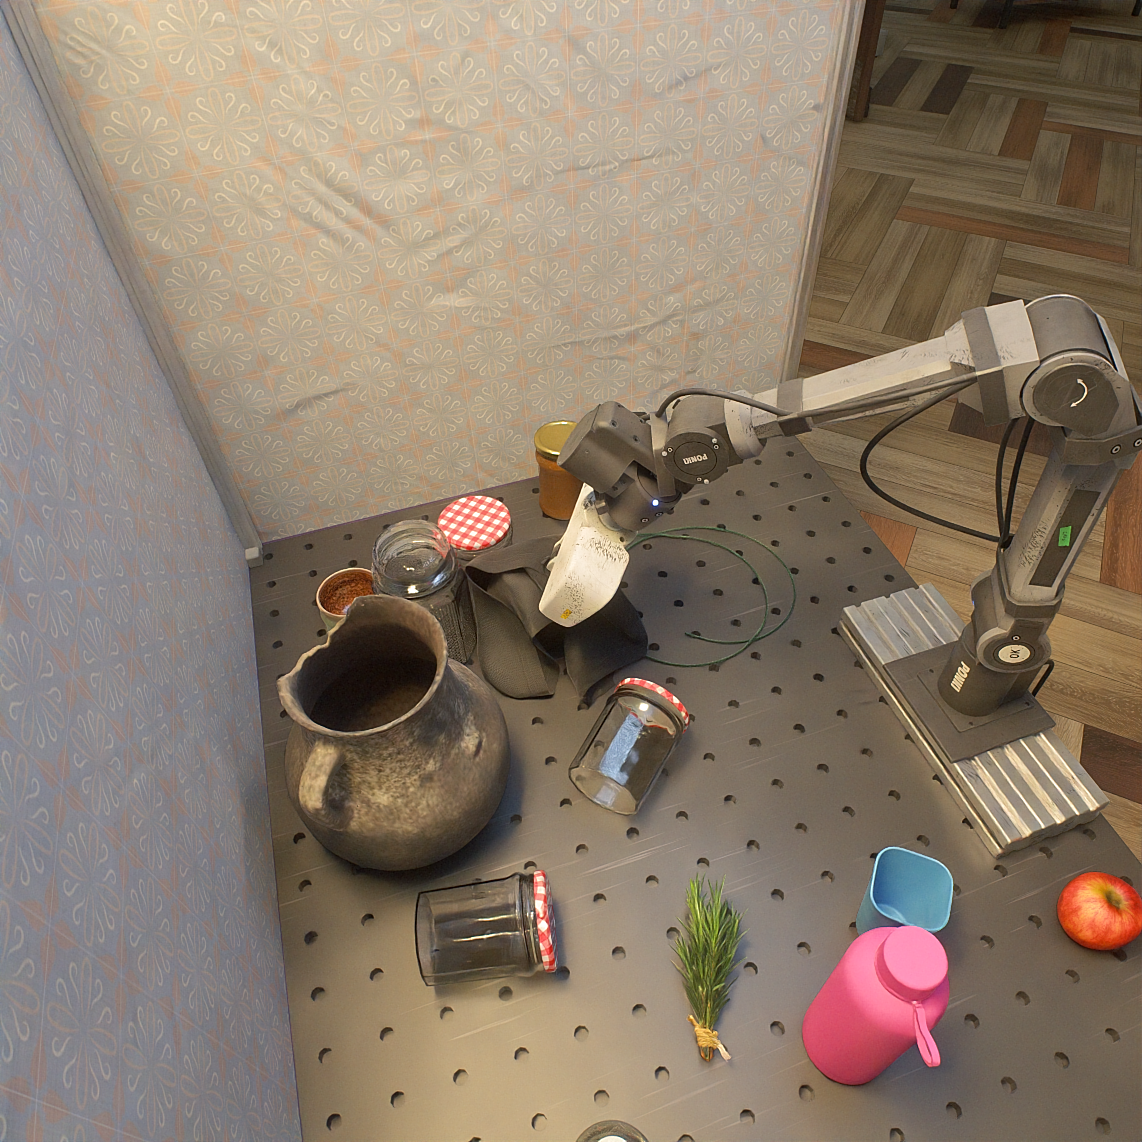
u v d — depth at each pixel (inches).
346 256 34.40
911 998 20.68
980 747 32.20
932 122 163.97
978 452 93.96
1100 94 174.55
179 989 19.50
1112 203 137.45
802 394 25.19
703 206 38.04
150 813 20.79
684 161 36.19
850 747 34.46
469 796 28.38
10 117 23.23
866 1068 24.08
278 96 29.45
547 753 34.72
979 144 155.77
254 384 37.11
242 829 28.64
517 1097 26.18
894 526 86.26
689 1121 25.58
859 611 37.71
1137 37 203.89
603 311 40.33
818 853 31.40
